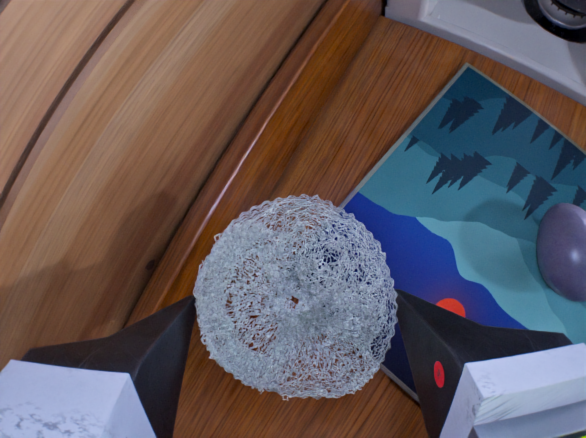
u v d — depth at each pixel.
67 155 0.139
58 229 0.152
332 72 0.311
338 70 0.321
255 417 0.283
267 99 0.254
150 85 0.164
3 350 0.144
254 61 0.233
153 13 0.141
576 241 0.214
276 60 0.258
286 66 0.258
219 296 0.129
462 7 0.342
